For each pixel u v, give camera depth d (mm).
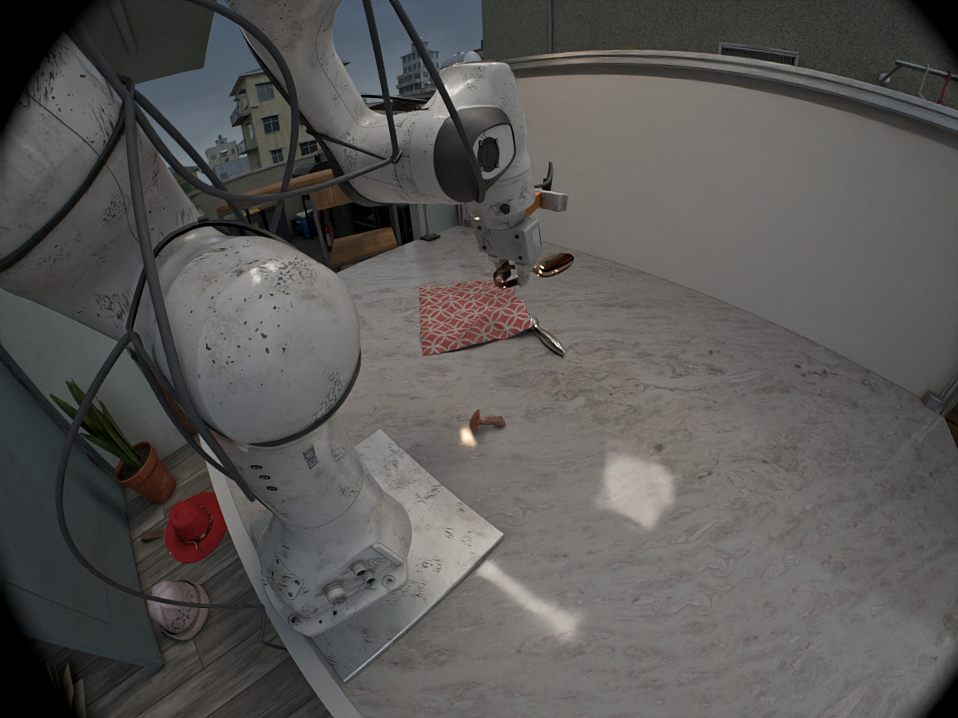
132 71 1454
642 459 493
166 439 1229
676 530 396
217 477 459
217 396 104
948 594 198
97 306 109
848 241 546
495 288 920
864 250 524
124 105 70
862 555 297
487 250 464
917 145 324
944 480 337
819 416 522
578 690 255
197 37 1499
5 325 497
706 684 235
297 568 271
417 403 602
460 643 302
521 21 1402
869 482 386
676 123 705
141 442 1027
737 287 833
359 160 271
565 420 564
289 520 250
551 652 292
